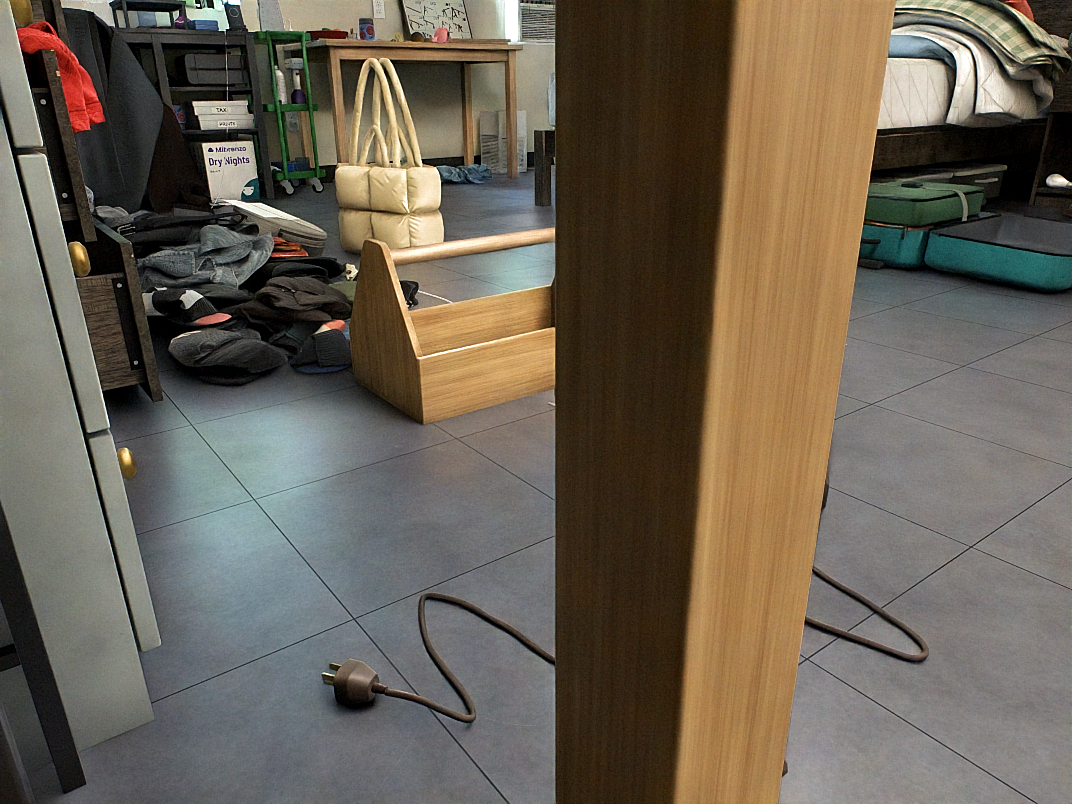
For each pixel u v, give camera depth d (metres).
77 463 0.546
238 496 0.997
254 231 1.950
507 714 0.641
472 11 4.837
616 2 0.143
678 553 0.165
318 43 3.839
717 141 0.132
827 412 0.177
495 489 1.006
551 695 0.660
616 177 0.154
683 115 0.136
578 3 0.151
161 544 0.892
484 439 1.152
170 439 1.167
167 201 3.392
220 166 3.771
